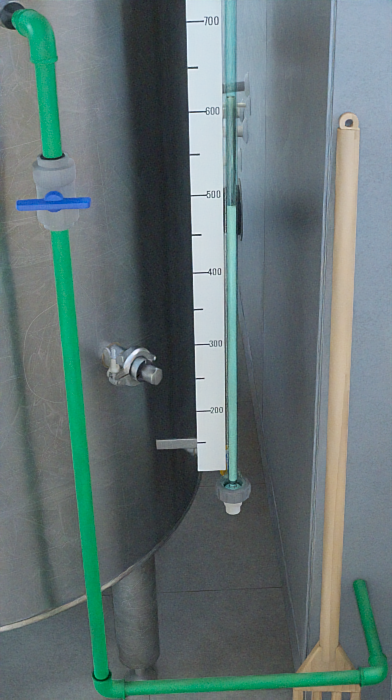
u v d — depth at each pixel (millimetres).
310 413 1959
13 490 1766
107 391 1799
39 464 1768
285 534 2488
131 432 1885
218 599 2557
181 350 1978
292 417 2251
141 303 1797
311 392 1933
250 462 3014
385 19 1554
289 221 2162
